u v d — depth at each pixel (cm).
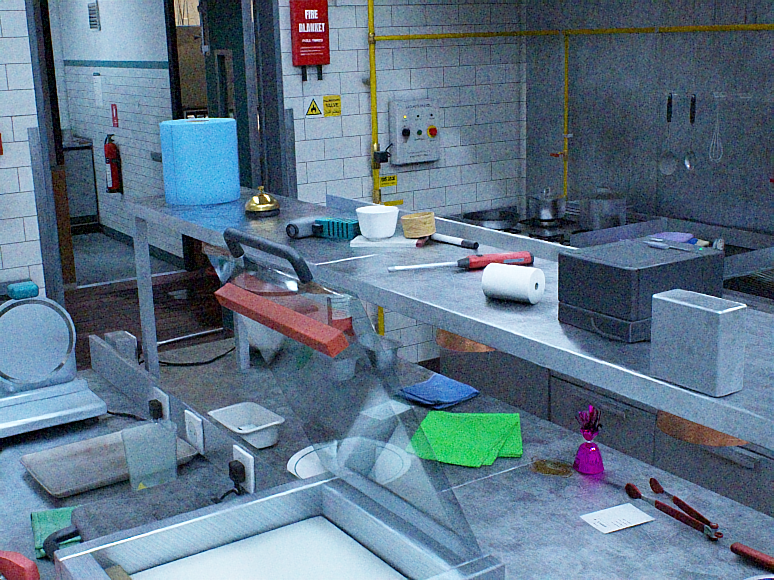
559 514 200.2
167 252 859.5
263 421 244.2
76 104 1007.3
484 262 177.8
